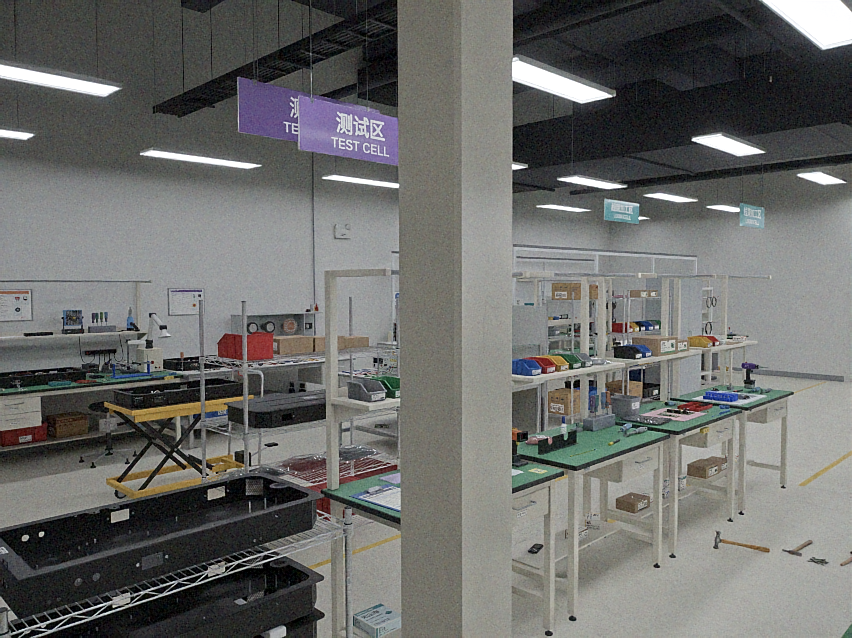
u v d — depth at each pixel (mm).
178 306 7915
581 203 13819
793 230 12041
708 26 8890
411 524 400
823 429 7820
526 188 11453
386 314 10200
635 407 4495
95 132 7221
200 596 2436
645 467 3875
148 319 7682
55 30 6920
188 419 7012
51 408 7006
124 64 7408
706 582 3831
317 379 8241
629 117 8460
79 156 7117
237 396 5547
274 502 2573
